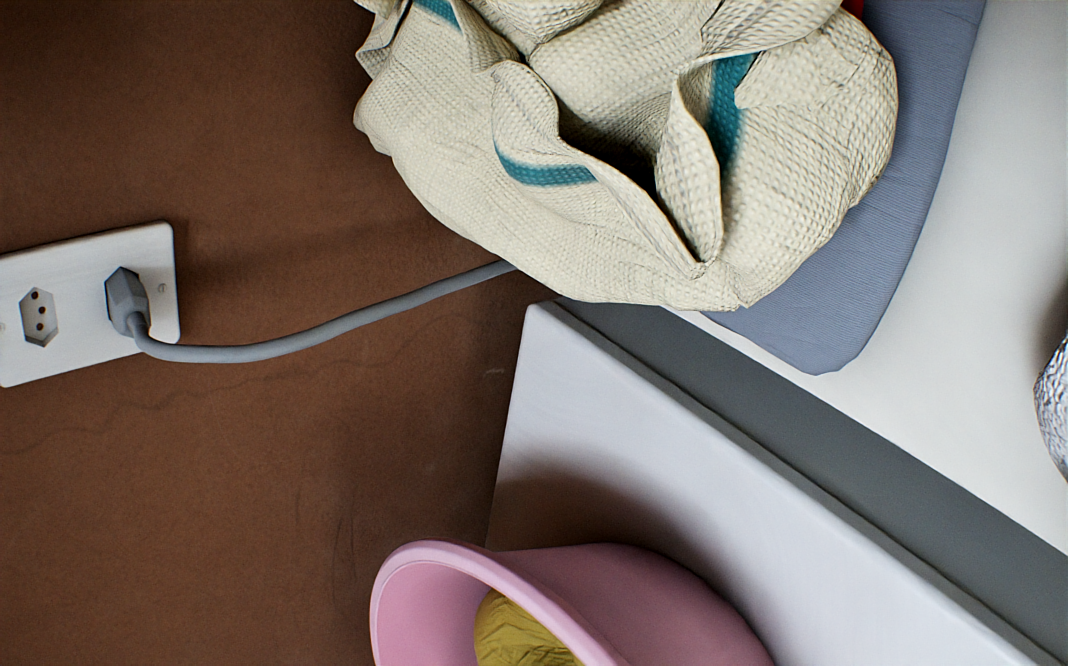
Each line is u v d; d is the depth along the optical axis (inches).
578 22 8.98
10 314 13.07
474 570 14.98
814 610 14.78
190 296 16.35
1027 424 9.32
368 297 19.82
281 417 19.64
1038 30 7.80
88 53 12.25
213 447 18.56
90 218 13.88
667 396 17.24
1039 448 9.20
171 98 13.95
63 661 17.67
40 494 15.48
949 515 14.73
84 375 15.24
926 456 10.84
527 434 21.30
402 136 13.46
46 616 16.77
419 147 13.39
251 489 19.99
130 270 14.81
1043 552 13.79
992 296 9.46
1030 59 8.05
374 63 15.99
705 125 8.56
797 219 8.32
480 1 11.34
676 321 20.67
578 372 19.09
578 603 14.44
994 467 9.87
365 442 22.08
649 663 13.43
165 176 14.66
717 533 16.60
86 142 13.09
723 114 8.42
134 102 13.43
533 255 12.87
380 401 21.75
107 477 16.69
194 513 18.99
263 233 16.93
